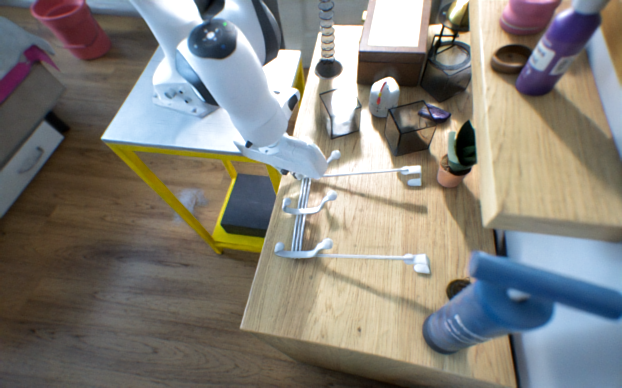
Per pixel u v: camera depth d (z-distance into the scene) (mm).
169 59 767
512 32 491
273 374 1298
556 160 380
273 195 1427
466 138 591
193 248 1609
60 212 1793
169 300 1489
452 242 610
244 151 665
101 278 1578
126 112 884
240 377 1305
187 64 489
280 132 541
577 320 414
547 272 270
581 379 402
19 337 1480
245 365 1324
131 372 1359
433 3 1921
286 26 1964
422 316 550
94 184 1871
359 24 1967
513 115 419
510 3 479
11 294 1584
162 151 844
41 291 1576
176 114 866
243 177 1494
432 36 917
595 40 448
